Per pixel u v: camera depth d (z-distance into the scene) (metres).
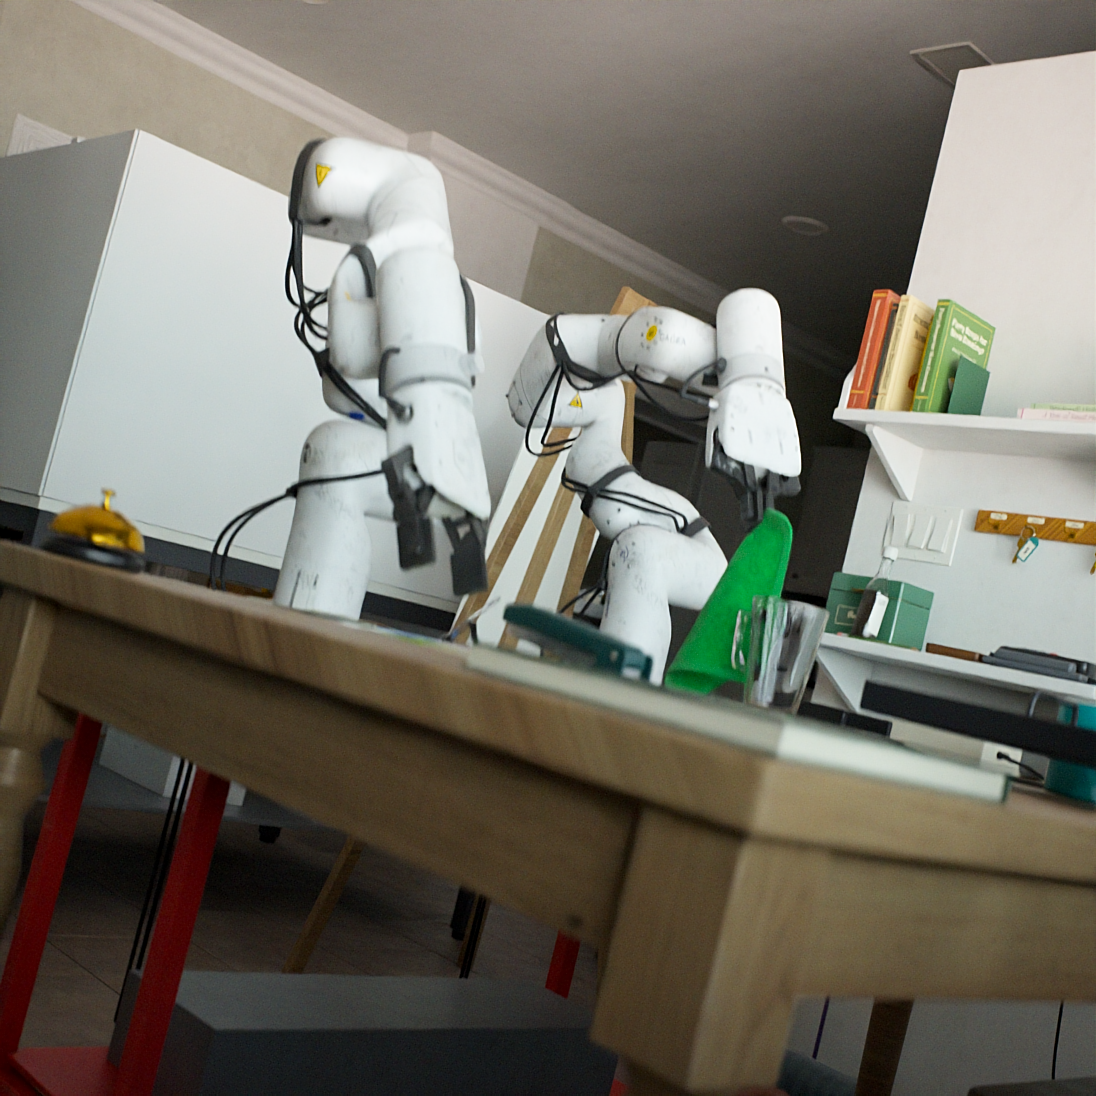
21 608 1.200
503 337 3.554
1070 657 2.669
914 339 2.878
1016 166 2.976
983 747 1.820
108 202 2.909
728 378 1.679
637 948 0.667
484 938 3.820
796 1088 2.706
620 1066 2.925
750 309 1.714
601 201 6.440
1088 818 0.915
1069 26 3.938
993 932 0.829
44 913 1.578
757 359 1.676
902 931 0.767
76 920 3.018
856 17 4.180
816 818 0.638
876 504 3.041
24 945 1.567
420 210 1.478
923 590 2.816
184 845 1.385
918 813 0.691
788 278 6.911
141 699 1.075
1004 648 2.552
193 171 2.974
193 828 1.380
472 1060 1.727
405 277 1.287
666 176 5.909
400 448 1.231
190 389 3.027
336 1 4.970
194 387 3.032
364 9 4.980
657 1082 0.652
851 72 4.544
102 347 2.892
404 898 4.088
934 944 0.790
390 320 1.283
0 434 3.046
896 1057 2.136
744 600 1.586
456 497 1.229
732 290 7.356
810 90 4.750
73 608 1.183
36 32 5.193
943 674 2.800
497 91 5.434
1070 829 0.792
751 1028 0.655
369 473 1.576
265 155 5.848
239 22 5.378
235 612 0.935
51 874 1.578
